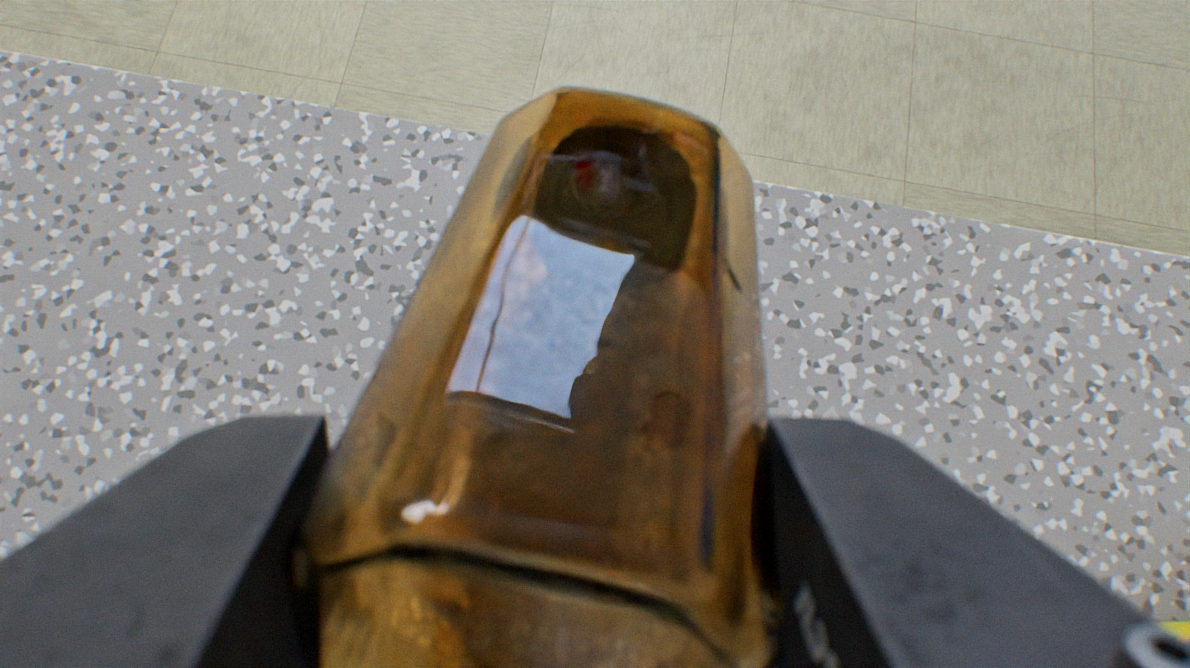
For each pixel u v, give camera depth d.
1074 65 1.298
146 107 0.202
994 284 0.197
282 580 0.081
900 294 0.195
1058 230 1.212
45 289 0.188
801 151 1.236
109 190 0.196
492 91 1.247
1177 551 0.180
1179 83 1.295
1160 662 0.060
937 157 1.241
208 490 0.081
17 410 0.180
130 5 1.270
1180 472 0.185
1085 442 0.186
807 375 0.188
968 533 0.079
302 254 0.193
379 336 0.188
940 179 1.230
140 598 0.067
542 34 1.280
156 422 0.180
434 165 0.201
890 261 0.197
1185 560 0.179
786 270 0.196
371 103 1.234
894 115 1.260
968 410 0.187
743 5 1.309
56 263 0.190
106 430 0.179
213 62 1.245
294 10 1.277
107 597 0.067
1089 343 0.193
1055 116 1.269
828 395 0.187
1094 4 1.334
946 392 0.188
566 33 1.282
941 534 0.078
